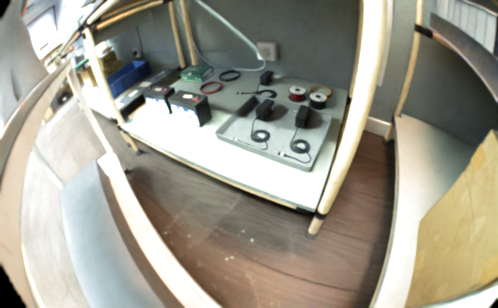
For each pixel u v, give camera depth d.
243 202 0.677
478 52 0.133
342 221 0.588
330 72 0.809
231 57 0.994
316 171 0.508
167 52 1.166
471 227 0.132
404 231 0.356
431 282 0.170
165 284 0.333
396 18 0.485
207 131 0.653
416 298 0.182
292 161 0.500
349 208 0.619
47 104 0.137
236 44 0.924
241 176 0.514
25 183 0.672
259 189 0.483
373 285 0.395
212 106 0.760
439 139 0.566
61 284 0.267
